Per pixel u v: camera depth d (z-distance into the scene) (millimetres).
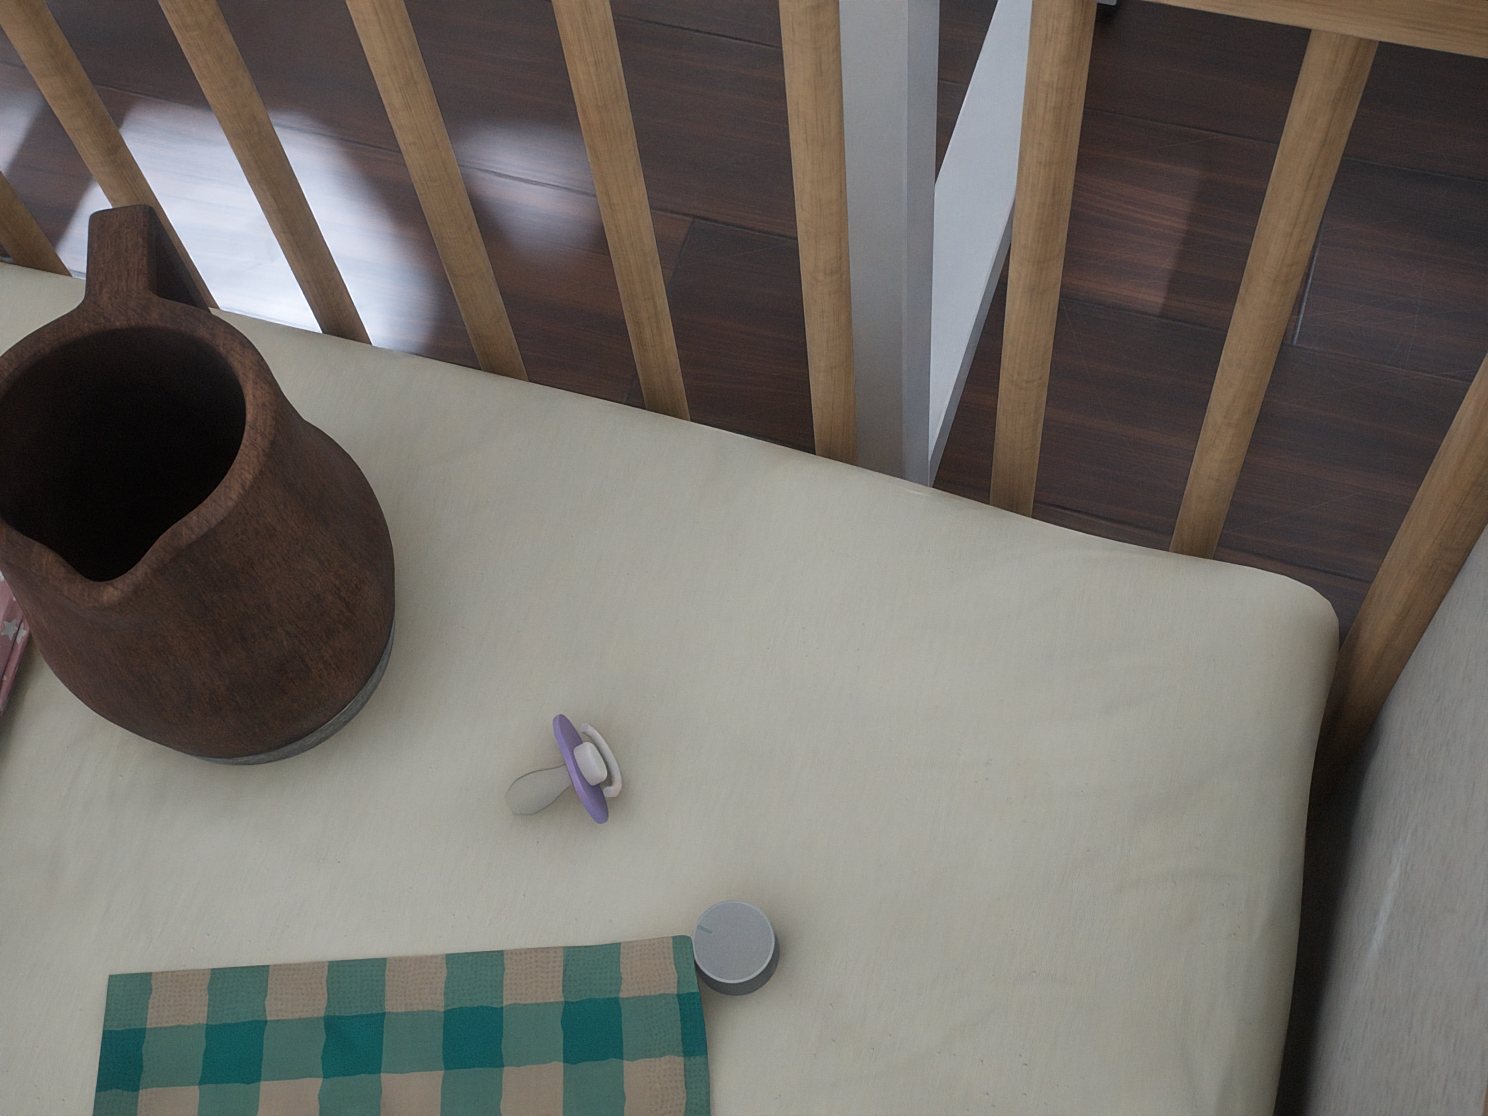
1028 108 628
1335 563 1348
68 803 810
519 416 865
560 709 809
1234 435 756
